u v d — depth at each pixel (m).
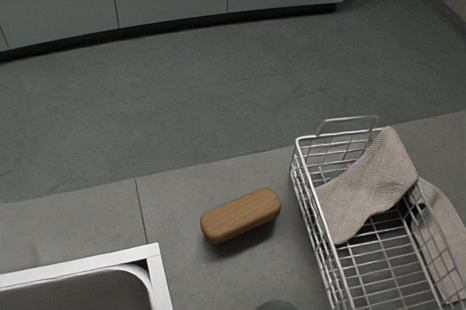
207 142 1.724
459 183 0.523
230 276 0.432
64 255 0.436
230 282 0.428
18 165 1.604
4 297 0.408
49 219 0.463
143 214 0.475
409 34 2.344
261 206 0.449
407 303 0.417
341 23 2.360
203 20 2.244
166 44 2.142
